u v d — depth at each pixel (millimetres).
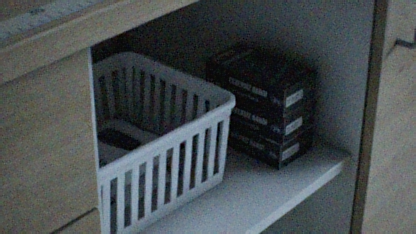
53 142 690
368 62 1127
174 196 1064
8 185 666
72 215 738
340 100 1184
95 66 1163
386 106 1171
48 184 701
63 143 699
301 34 1186
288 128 1140
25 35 610
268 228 1389
